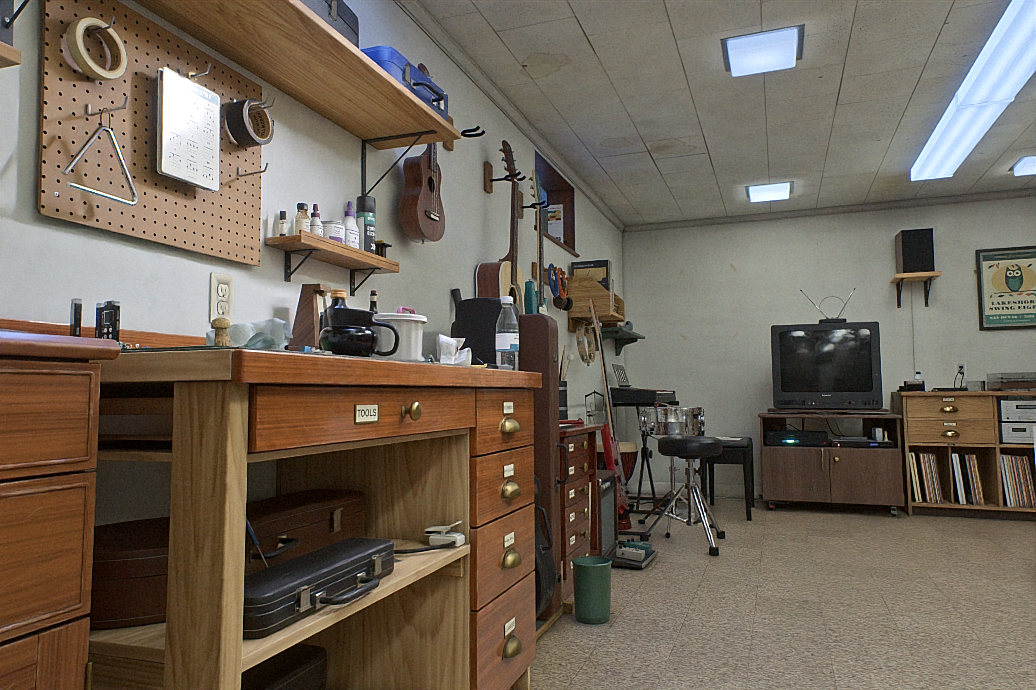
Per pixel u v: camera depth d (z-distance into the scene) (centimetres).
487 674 164.3
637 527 434.8
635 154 416.8
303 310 180.7
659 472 575.3
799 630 247.3
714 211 550.6
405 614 165.6
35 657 77.7
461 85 296.4
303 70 175.3
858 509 500.1
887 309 527.4
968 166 449.3
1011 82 312.1
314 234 180.0
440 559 146.9
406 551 149.5
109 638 101.9
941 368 513.4
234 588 91.5
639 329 588.2
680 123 370.6
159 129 143.7
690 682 203.3
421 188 235.2
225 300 165.3
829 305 540.7
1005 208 506.9
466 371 153.3
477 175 309.3
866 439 484.3
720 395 563.1
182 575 92.0
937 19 272.3
